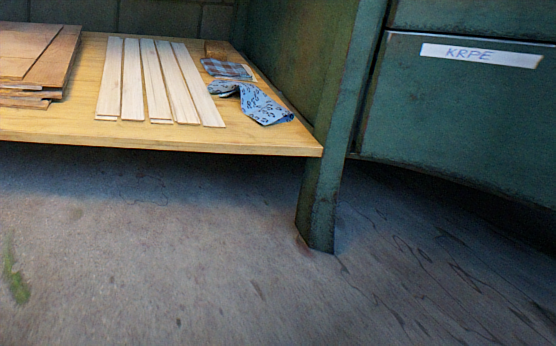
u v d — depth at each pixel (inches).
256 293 22.76
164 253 24.17
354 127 24.07
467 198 35.39
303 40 31.17
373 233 28.67
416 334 24.23
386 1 21.94
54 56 32.20
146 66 35.64
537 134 23.14
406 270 27.07
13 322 20.62
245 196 30.09
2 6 48.13
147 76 33.26
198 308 21.52
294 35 32.88
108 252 23.93
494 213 34.79
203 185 31.17
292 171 33.80
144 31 49.19
